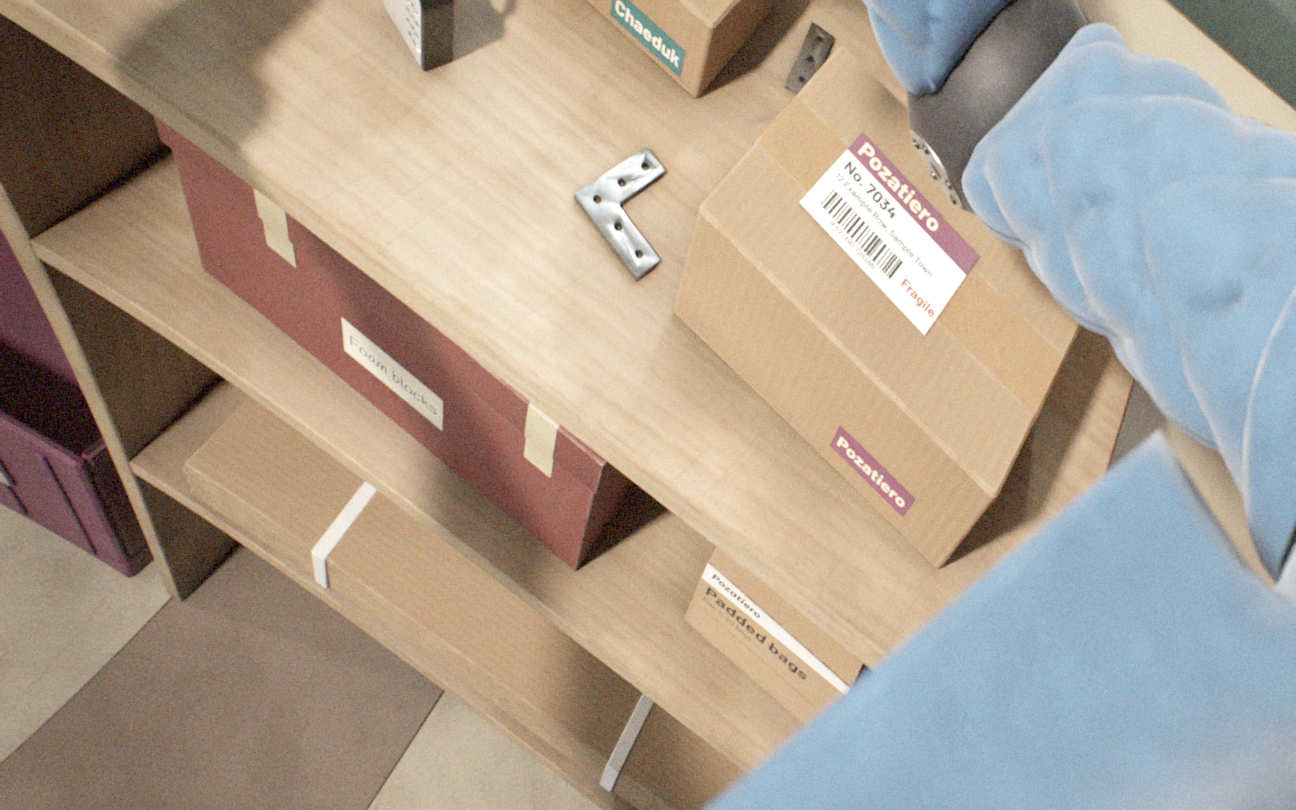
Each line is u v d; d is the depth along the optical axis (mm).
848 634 640
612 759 1068
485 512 880
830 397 637
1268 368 285
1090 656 166
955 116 463
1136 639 171
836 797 142
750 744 888
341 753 1296
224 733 1263
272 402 853
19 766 1203
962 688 156
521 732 1101
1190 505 188
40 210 836
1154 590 177
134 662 1263
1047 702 160
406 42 679
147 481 1113
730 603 851
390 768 1308
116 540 1228
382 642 1096
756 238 614
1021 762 153
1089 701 162
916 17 434
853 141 675
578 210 679
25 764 1205
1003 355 652
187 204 818
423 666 1091
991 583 165
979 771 150
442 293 621
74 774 1211
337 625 1349
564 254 663
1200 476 1044
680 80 750
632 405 639
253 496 1041
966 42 451
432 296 619
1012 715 157
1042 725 157
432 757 1330
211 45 629
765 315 627
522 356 624
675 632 901
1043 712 159
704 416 655
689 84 748
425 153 654
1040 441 752
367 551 1059
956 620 160
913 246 658
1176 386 342
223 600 1316
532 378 623
